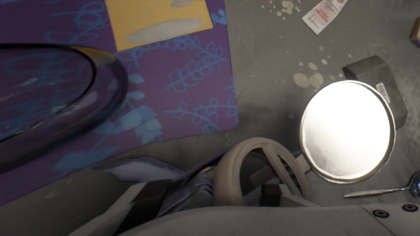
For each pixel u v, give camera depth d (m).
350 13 0.494
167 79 0.310
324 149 0.202
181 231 0.087
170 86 0.309
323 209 0.116
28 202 0.247
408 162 0.431
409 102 0.480
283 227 0.095
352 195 0.363
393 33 0.528
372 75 0.422
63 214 0.249
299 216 0.106
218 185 0.131
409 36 0.547
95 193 0.254
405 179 0.416
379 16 0.528
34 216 0.246
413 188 0.410
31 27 0.277
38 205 0.248
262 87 0.367
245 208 0.103
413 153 0.442
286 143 0.353
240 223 0.092
